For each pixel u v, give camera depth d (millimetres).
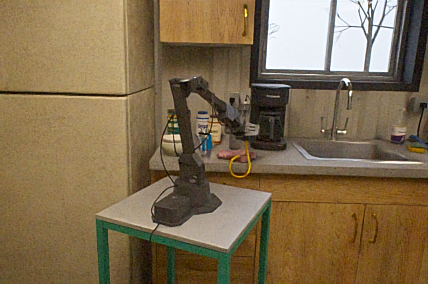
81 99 1334
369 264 1632
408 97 2050
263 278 1403
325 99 2041
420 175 1489
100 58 1298
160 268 1657
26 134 1369
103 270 1155
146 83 1741
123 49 1294
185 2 1641
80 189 1417
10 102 1341
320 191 1556
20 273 1509
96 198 1424
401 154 1715
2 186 1420
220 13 1649
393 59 2136
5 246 1481
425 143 1971
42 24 1274
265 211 1342
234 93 1989
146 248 1868
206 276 1663
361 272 1643
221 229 1038
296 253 1627
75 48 1291
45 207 1437
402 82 2096
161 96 2056
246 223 1082
